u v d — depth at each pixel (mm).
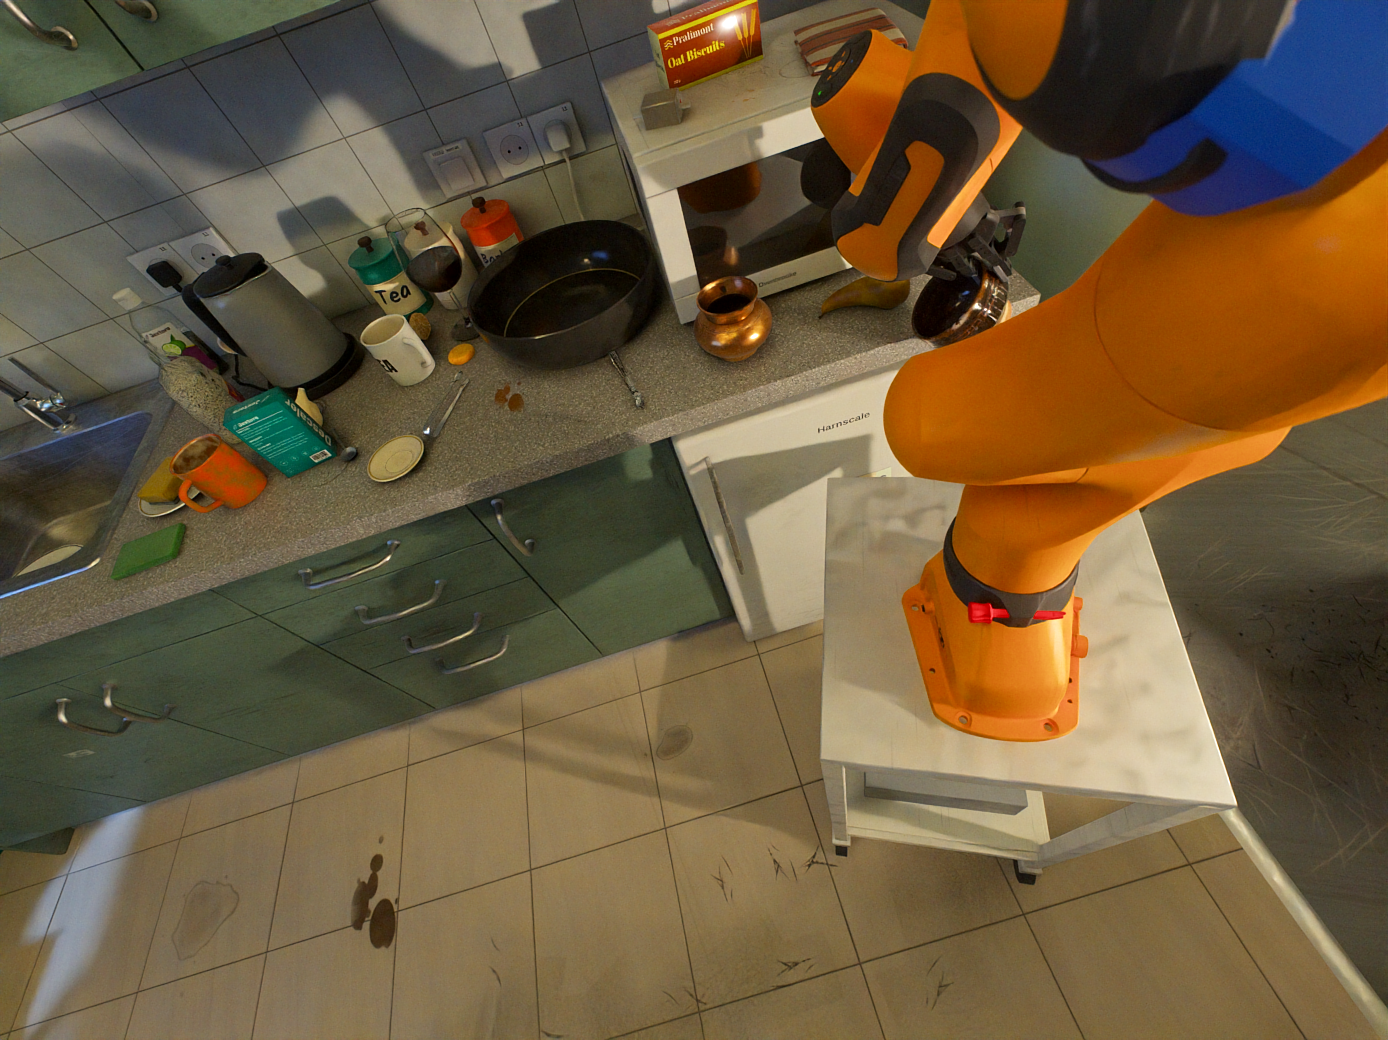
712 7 831
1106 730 594
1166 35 133
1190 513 1539
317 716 1391
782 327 925
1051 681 570
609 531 1105
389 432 984
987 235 663
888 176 398
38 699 1094
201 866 1556
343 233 1138
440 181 1100
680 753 1462
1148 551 689
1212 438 257
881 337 865
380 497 895
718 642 1611
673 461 998
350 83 969
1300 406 207
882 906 1202
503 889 1370
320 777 1631
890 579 737
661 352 954
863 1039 1094
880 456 1055
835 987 1145
